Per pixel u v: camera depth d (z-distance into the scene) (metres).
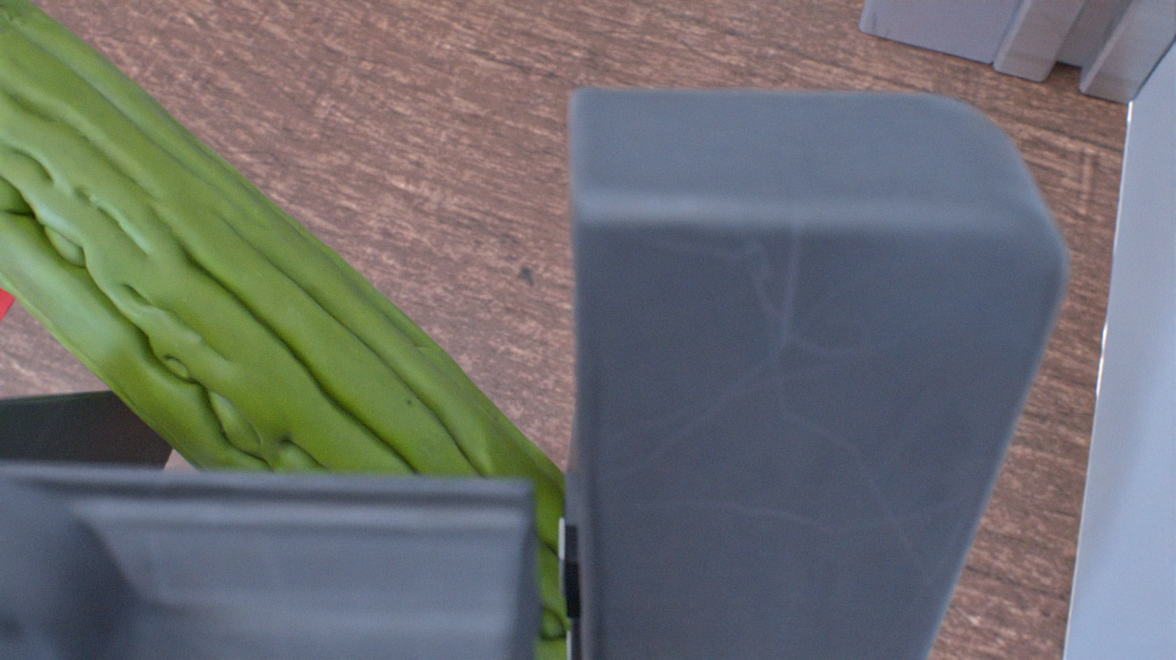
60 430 0.132
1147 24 0.261
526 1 0.307
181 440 0.135
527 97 0.291
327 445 0.133
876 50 0.298
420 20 0.304
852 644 0.058
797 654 0.059
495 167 0.280
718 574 0.054
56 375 0.253
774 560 0.053
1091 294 0.261
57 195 0.126
